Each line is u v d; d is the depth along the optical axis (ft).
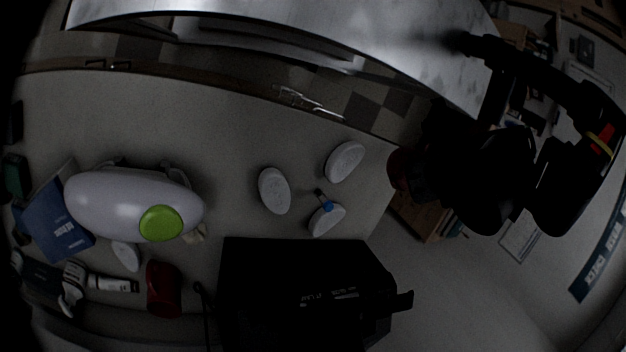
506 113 3.683
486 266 4.974
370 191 1.699
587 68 1.908
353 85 4.308
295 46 2.913
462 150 0.688
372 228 2.019
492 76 3.293
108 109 0.534
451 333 2.485
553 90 0.638
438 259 4.519
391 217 5.589
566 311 2.265
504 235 4.664
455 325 2.669
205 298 1.419
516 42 3.459
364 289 0.658
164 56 2.269
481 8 1.147
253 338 0.859
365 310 0.573
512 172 0.410
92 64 0.831
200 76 1.779
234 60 2.962
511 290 4.084
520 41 3.337
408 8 0.949
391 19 0.956
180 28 1.899
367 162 1.510
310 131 1.167
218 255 1.298
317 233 1.496
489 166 0.440
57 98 0.266
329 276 2.072
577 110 0.501
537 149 3.960
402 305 0.573
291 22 0.772
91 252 0.703
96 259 0.743
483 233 0.489
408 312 2.718
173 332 1.202
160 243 1.015
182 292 1.297
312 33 0.846
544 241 3.537
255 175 1.144
